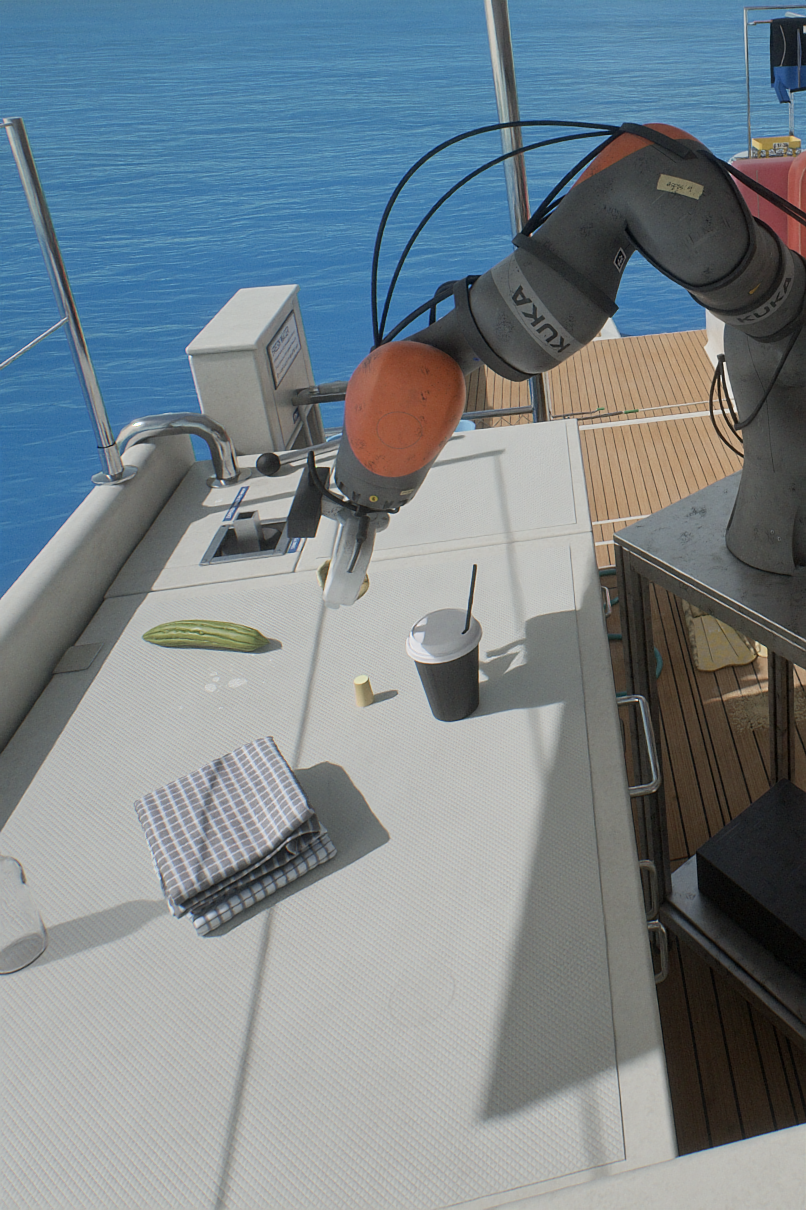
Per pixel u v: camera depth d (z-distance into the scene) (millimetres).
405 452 1117
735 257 1085
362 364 1114
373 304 1171
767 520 1532
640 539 1638
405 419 1095
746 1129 1673
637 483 5421
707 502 1749
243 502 1814
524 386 6777
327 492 1146
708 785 2390
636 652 1712
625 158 1116
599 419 6231
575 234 1106
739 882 1839
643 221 1085
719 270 1085
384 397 1084
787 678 2077
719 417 6210
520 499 1794
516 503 1780
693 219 1061
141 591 1555
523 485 1844
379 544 1661
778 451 1502
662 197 1073
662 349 7386
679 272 1085
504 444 2011
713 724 2586
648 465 5619
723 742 2524
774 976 1770
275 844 1010
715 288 1098
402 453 1116
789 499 1514
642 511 5133
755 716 2607
